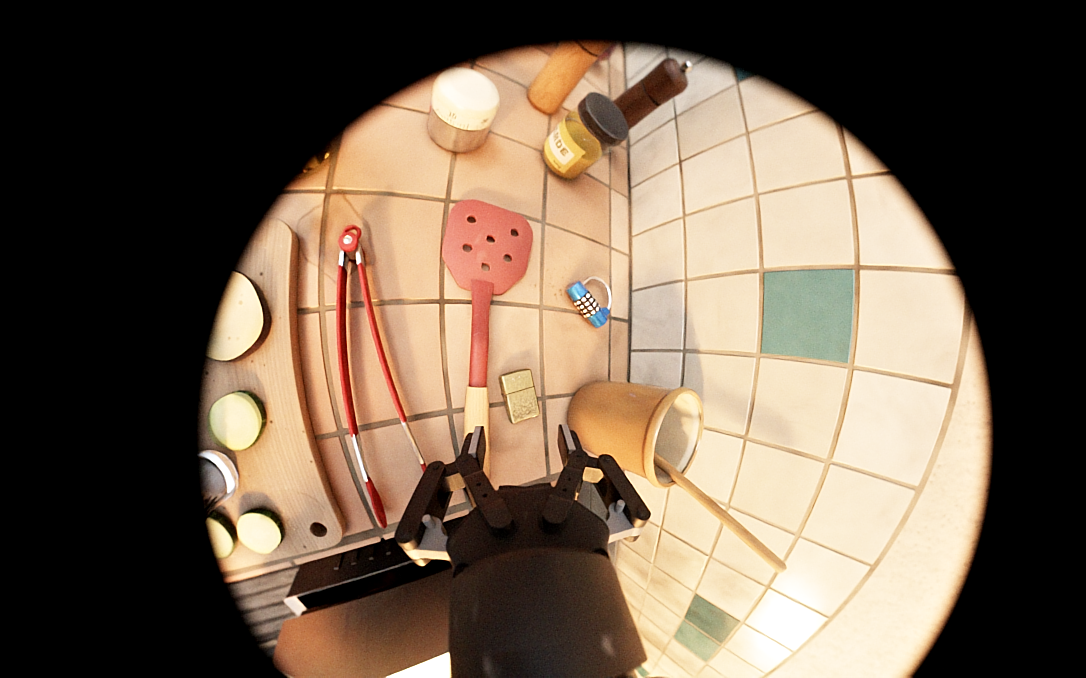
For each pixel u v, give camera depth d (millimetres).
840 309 132
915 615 91
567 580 64
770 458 220
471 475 117
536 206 194
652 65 122
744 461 246
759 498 236
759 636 239
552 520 101
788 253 151
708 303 237
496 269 191
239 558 66
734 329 222
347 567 190
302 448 109
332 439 136
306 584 143
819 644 183
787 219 137
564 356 281
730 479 264
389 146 81
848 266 113
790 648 199
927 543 96
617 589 75
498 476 264
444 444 213
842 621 163
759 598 242
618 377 353
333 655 94
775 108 80
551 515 103
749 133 115
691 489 230
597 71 134
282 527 97
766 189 137
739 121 113
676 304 270
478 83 64
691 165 180
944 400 75
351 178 76
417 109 74
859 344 127
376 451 167
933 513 94
